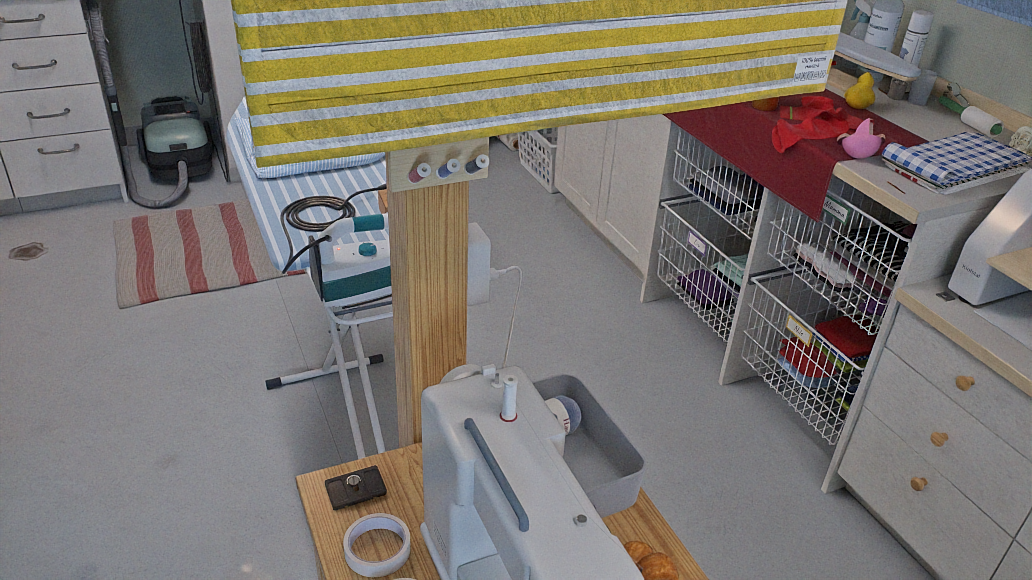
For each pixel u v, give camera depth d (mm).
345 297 1446
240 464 2286
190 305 2887
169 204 3431
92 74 3128
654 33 638
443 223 1179
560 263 3225
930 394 1901
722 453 2408
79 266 3056
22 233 3228
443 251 1205
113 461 2273
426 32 560
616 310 2980
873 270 2232
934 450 1922
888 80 2477
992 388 1746
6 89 3035
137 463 2271
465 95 599
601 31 619
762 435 2478
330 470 1302
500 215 3520
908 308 1879
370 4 535
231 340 2737
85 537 2060
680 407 2565
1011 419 1718
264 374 2603
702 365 2741
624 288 3101
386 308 2926
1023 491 1724
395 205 1187
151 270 3044
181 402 2480
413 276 1207
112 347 2678
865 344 2510
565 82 630
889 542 2164
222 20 3217
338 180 1823
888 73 2243
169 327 2779
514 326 2873
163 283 2975
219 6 3186
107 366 2600
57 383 2524
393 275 1285
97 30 3079
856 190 2419
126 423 2396
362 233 1639
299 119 557
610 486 1201
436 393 1028
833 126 2141
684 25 645
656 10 628
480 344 2780
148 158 3531
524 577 848
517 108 624
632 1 616
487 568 1073
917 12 2282
